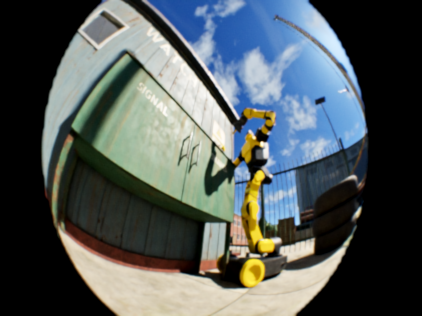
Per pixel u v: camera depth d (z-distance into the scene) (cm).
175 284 62.4
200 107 184.5
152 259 78.4
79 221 44.6
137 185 63.0
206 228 137.8
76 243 34.9
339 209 84.6
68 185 41.6
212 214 91.0
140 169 55.9
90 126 38.7
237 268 80.6
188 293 52.4
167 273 81.4
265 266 78.4
